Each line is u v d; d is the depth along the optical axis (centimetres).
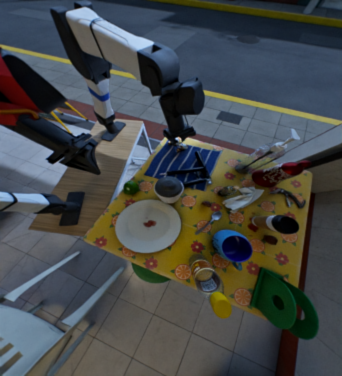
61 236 101.5
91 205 48.9
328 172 81.2
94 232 36.1
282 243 35.8
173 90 24.2
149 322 81.4
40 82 15.8
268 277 30.5
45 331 45.8
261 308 27.8
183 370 73.1
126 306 84.4
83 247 98.5
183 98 25.1
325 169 79.5
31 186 118.9
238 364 74.4
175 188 23.2
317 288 76.6
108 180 53.5
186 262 33.5
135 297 86.4
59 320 81.0
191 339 78.4
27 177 122.7
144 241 34.8
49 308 83.3
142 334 79.0
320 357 62.3
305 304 24.7
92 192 51.1
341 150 63.4
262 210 39.6
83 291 87.3
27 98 15.9
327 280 74.5
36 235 101.5
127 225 36.4
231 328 80.8
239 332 80.1
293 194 42.0
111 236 35.8
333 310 66.5
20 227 103.7
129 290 87.9
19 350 38.8
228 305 17.4
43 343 42.7
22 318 47.3
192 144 50.2
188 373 72.7
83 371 72.3
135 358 74.7
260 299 29.1
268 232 36.9
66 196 50.2
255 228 37.3
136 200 40.3
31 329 44.9
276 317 24.5
